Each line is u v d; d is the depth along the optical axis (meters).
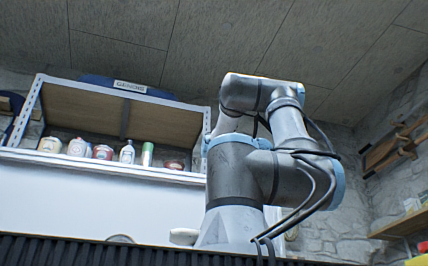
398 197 2.237
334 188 0.453
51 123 2.068
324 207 0.556
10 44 2.190
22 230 1.252
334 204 0.552
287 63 2.270
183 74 2.377
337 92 2.493
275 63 2.273
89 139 2.111
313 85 2.438
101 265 0.349
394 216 2.241
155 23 2.032
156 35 2.104
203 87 2.481
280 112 0.680
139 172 1.445
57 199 1.342
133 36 2.115
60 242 0.348
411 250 2.067
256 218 0.481
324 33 2.064
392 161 2.252
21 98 2.049
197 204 1.475
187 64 2.298
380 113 2.543
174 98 2.023
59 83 1.733
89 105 1.918
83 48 2.203
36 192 1.336
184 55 2.233
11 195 1.307
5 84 2.149
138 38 2.127
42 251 0.340
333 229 2.260
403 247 2.128
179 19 2.005
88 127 2.094
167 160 2.186
